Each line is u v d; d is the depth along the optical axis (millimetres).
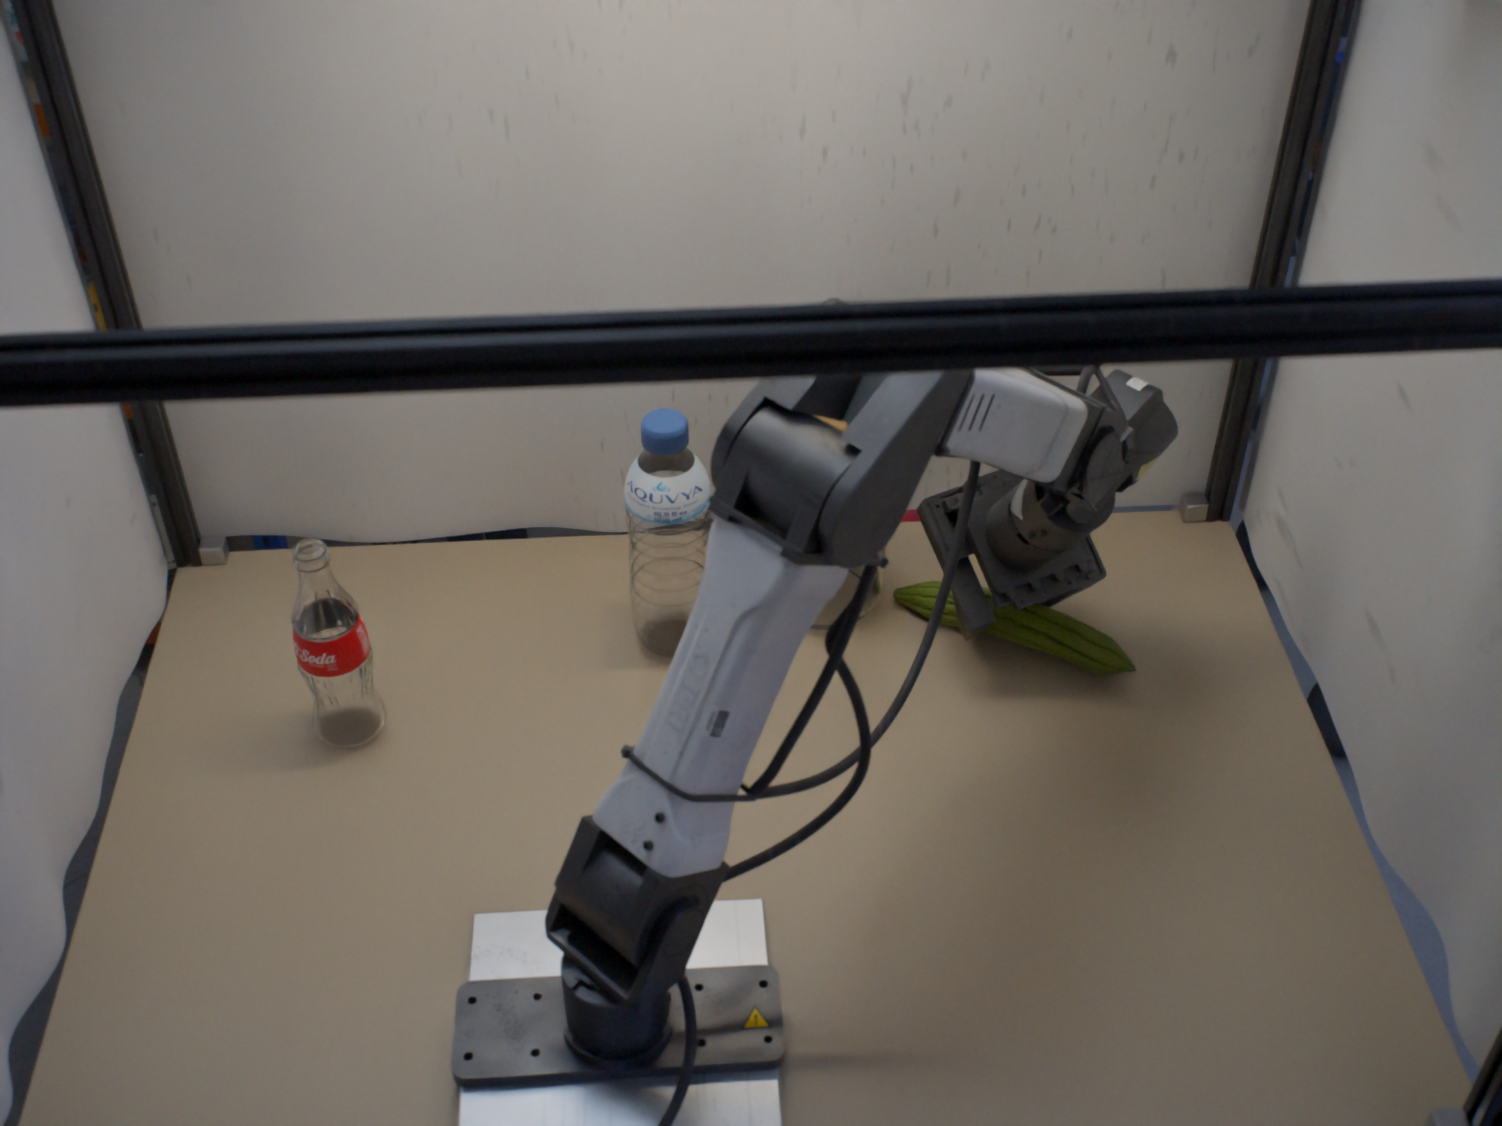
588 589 1388
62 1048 1067
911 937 1129
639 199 1246
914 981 1103
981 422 989
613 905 966
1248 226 1294
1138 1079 1049
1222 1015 1083
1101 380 1157
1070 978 1104
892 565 1409
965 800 1218
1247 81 1219
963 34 1186
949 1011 1086
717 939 1111
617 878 970
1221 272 1320
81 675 1208
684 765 943
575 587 1390
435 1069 1055
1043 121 1237
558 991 1070
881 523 915
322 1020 1082
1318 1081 1047
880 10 1165
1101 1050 1064
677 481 1218
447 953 1120
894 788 1227
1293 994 1095
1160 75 1214
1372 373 1171
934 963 1113
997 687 1303
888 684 1306
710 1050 1038
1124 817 1206
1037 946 1123
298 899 1154
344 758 1250
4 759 1064
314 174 1217
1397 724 1144
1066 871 1170
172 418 1357
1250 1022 1079
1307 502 1295
